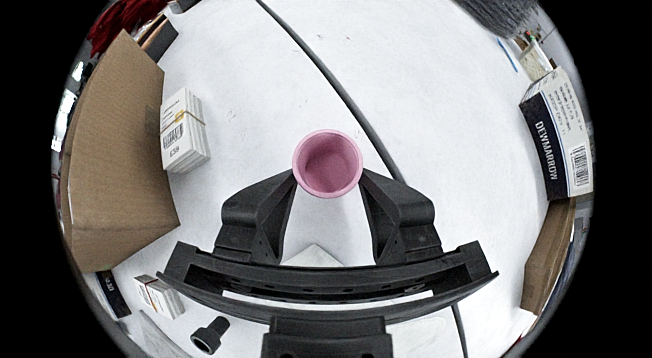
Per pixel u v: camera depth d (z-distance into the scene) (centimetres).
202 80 19.1
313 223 16.0
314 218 16.1
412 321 13.4
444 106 18.6
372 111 18.1
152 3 23.1
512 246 14.8
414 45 20.7
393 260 7.2
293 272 5.8
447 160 17.2
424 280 5.6
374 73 19.1
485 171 17.1
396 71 19.3
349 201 16.4
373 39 20.5
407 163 17.1
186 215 15.8
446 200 16.4
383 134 17.6
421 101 18.6
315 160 16.8
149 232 11.1
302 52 19.7
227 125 17.7
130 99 10.7
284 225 11.2
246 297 14.3
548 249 9.0
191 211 15.9
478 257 5.1
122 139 9.2
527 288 10.6
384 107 18.2
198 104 17.3
